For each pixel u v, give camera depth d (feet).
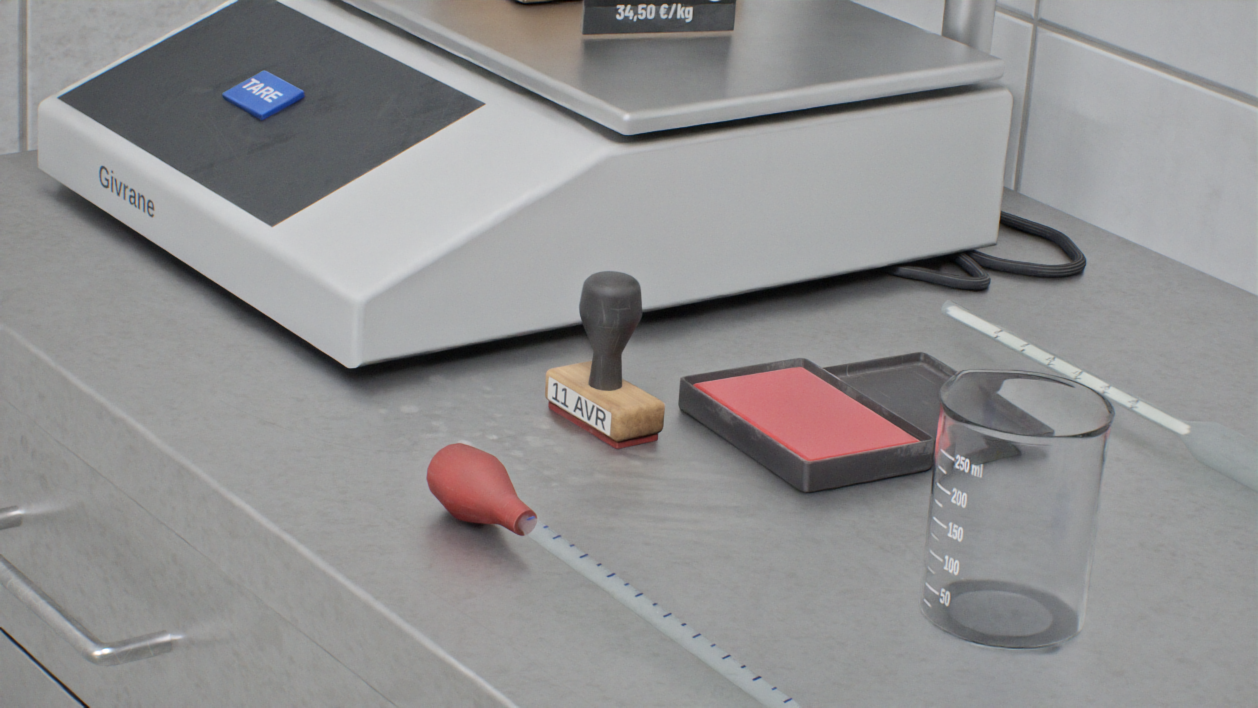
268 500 4.385
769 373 4.850
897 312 5.282
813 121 5.187
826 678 3.990
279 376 4.821
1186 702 3.997
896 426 4.684
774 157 5.158
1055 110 5.855
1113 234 5.753
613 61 5.197
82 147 5.441
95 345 4.889
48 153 5.558
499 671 3.945
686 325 5.153
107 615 4.951
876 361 4.986
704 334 5.120
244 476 4.457
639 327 5.130
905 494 4.560
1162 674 4.067
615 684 3.934
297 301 4.901
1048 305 5.367
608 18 5.322
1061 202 5.883
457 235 4.834
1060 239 5.650
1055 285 5.466
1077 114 5.809
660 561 4.286
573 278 4.988
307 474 4.479
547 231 4.923
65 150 5.499
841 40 5.421
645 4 5.336
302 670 4.441
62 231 5.372
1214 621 4.229
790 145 5.170
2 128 5.848
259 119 5.301
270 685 4.530
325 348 4.853
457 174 4.988
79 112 5.489
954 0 5.503
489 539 4.314
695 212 5.095
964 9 5.495
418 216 4.907
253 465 4.495
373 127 5.181
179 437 4.572
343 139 5.171
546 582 4.198
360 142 5.149
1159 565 4.388
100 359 4.835
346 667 4.200
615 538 4.346
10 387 4.952
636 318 4.638
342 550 4.248
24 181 5.607
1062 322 5.292
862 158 5.278
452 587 4.164
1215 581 4.350
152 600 4.807
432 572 4.203
